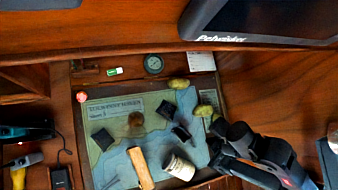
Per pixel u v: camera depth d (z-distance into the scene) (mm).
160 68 770
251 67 678
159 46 206
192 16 133
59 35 145
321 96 426
